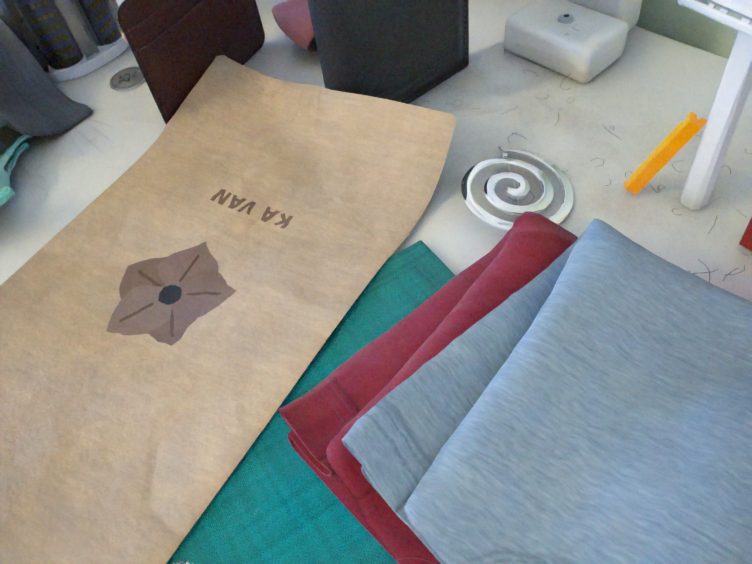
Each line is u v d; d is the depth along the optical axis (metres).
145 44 0.339
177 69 0.363
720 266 0.277
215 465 0.239
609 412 0.219
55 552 0.227
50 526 0.233
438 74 0.368
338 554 0.217
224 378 0.263
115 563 0.222
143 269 0.312
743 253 0.279
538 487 0.209
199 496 0.233
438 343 0.245
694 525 0.193
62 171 0.367
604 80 0.364
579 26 0.361
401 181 0.321
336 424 0.241
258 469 0.239
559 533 0.203
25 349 0.290
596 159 0.326
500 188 0.320
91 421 0.258
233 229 0.322
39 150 0.382
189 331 0.283
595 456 0.212
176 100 0.370
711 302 0.245
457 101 0.367
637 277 0.246
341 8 0.296
